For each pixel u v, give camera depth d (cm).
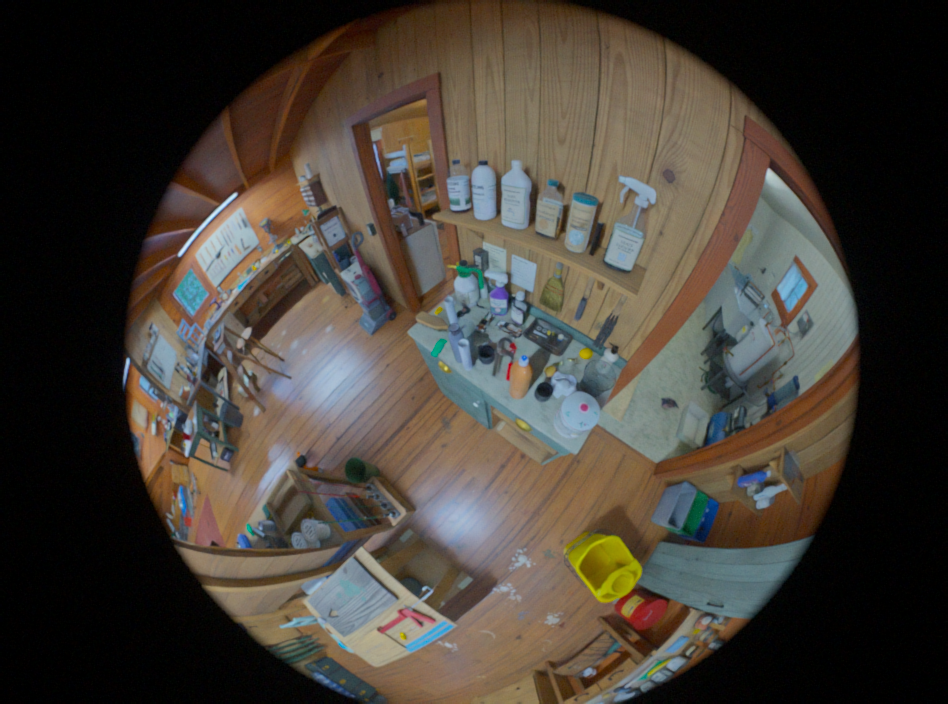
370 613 48.5
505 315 119.1
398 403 189.4
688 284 52.1
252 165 84.4
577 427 73.4
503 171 67.0
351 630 37.2
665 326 68.8
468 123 54.4
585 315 96.7
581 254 63.7
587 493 145.8
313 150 112.8
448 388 153.3
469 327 115.4
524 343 109.4
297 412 182.0
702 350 209.9
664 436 162.8
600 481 149.7
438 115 53.7
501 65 27.0
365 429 176.3
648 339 78.5
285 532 61.8
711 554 51.2
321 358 217.2
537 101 36.8
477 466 161.5
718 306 200.4
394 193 342.5
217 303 158.3
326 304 265.8
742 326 140.5
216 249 125.7
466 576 114.3
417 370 206.4
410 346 221.0
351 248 233.3
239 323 197.8
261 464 145.9
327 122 74.4
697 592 35.4
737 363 135.4
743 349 126.7
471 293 114.3
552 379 94.2
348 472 136.1
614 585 82.4
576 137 42.3
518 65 25.5
